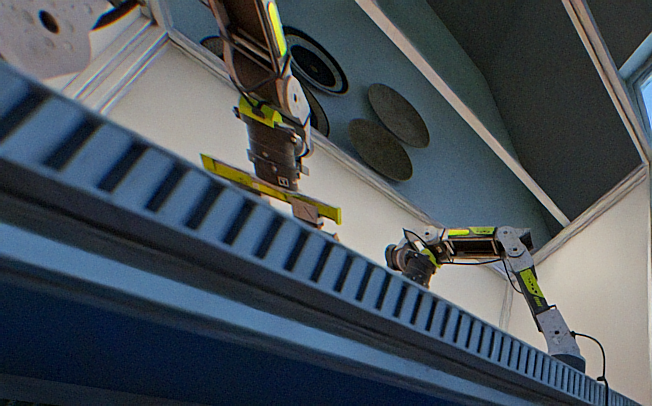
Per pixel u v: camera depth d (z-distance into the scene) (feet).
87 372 1.573
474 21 7.244
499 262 7.668
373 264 0.673
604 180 7.961
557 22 6.762
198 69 2.665
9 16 0.585
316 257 0.593
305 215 1.743
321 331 0.676
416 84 6.436
